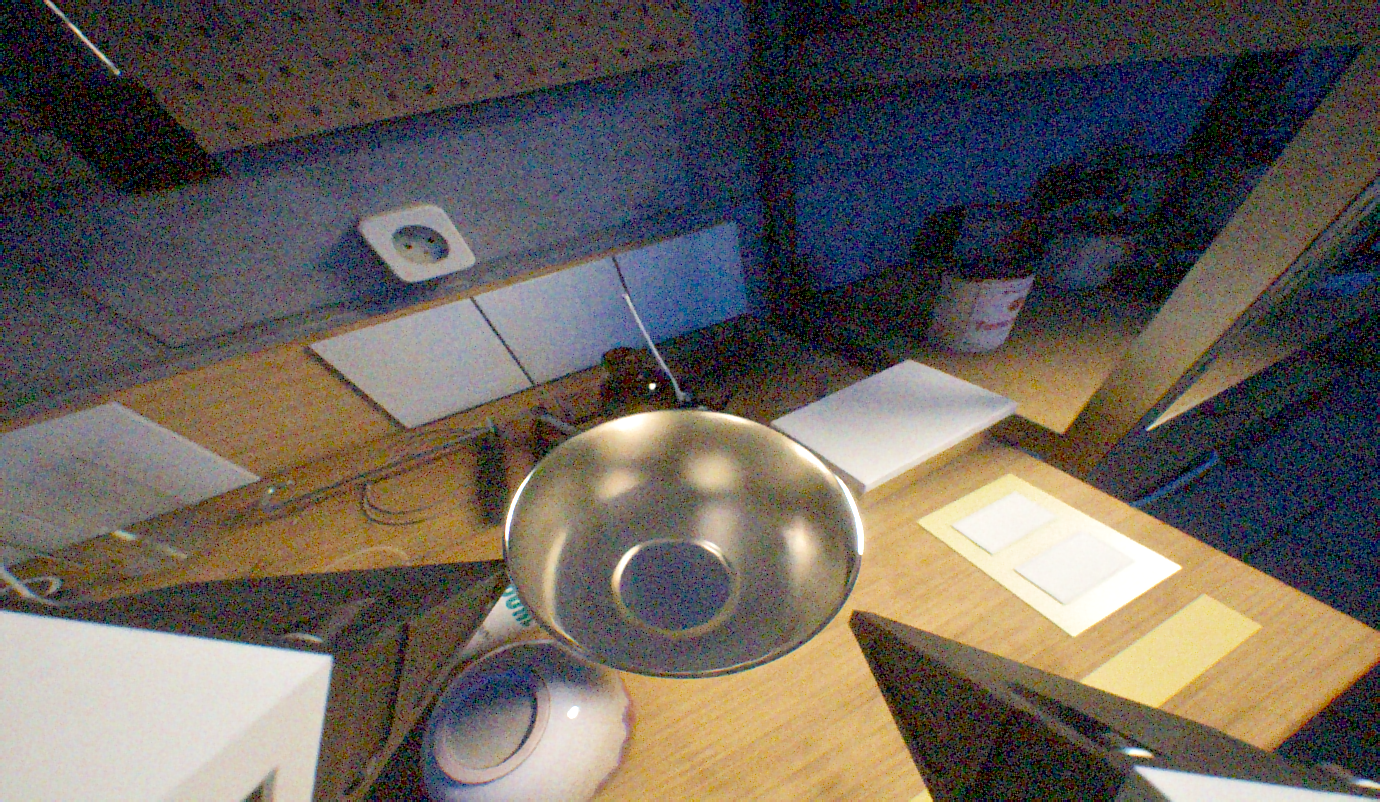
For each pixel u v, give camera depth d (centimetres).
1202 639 23.5
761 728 23.4
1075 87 60.6
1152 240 56.1
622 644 11.1
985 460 34.9
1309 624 23.3
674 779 22.3
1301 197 20.4
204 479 44.8
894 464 28.7
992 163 63.6
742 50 41.0
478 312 44.9
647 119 41.5
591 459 13.5
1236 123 76.3
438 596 7.2
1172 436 74.5
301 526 41.2
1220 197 56.0
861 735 22.6
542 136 39.0
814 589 11.3
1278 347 42.2
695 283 53.5
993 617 25.9
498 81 33.3
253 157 32.5
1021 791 5.8
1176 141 78.4
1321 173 19.6
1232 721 20.8
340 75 29.7
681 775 22.4
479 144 37.5
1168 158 60.7
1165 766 5.0
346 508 42.2
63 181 27.9
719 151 46.4
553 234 45.0
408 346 44.3
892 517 32.2
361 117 31.5
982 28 26.9
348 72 29.8
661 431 14.0
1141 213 63.3
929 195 62.7
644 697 25.5
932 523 31.2
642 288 51.0
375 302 42.6
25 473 38.0
